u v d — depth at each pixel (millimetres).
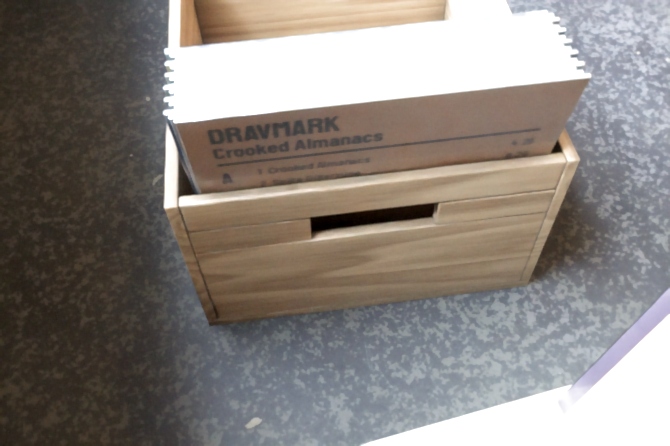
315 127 506
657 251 784
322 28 927
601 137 894
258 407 683
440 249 672
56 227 827
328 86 496
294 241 627
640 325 182
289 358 714
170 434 668
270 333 732
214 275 657
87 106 955
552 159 583
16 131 929
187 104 488
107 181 870
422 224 637
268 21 906
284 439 662
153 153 897
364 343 722
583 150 881
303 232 617
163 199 849
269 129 500
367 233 633
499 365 703
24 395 697
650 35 1018
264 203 574
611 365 196
